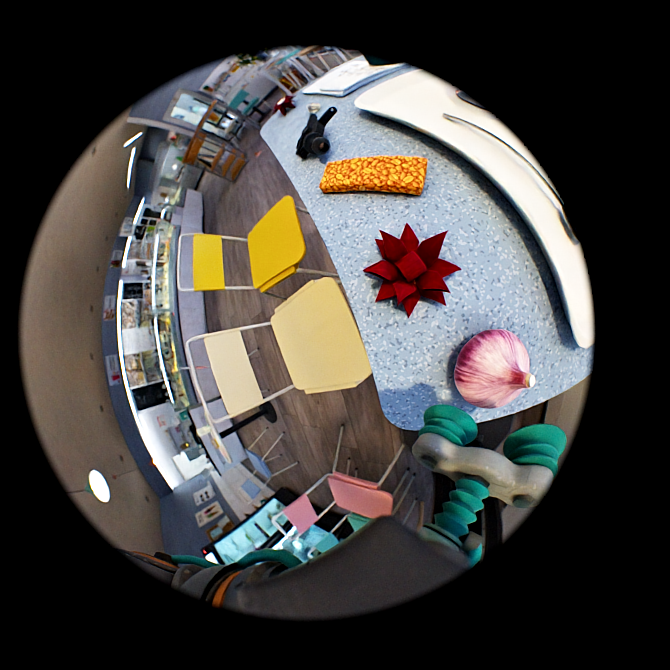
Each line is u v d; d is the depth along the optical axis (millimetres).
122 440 1627
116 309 2439
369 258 124
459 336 85
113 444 1194
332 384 502
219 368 484
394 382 127
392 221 102
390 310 121
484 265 62
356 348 427
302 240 488
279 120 140
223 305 2129
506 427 212
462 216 62
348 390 968
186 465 3498
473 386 59
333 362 486
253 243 680
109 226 1585
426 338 104
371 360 140
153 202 3502
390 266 103
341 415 1032
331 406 1082
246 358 560
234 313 1890
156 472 2010
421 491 612
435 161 54
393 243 91
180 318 2394
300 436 1402
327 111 66
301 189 154
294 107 106
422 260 90
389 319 123
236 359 534
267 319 1420
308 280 1044
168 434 2846
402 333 117
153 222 4467
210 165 2042
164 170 2471
